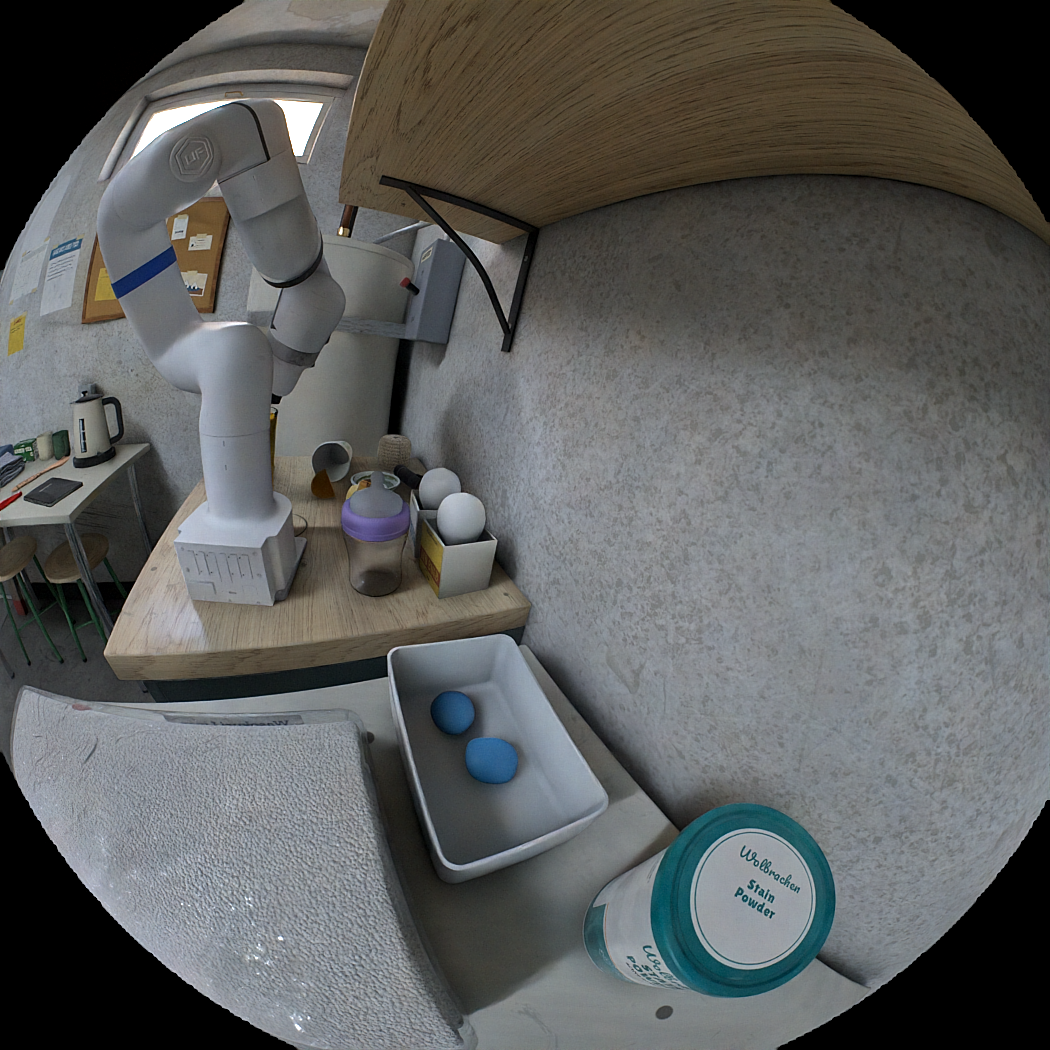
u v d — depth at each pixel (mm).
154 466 825
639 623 289
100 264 358
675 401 251
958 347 83
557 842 165
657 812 217
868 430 138
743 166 147
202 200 516
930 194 59
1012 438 64
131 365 631
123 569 833
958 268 67
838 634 153
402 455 711
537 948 109
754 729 193
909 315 104
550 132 172
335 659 302
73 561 479
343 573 383
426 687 281
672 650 259
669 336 248
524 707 265
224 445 248
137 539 853
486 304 517
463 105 144
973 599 85
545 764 233
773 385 185
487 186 280
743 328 196
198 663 214
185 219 516
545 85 118
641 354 274
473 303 561
